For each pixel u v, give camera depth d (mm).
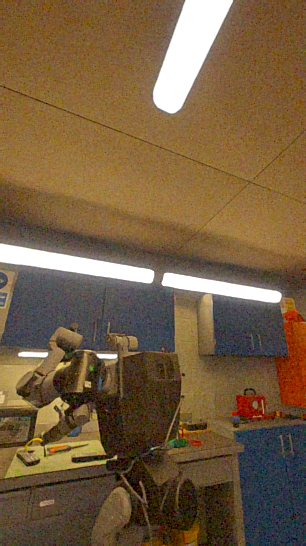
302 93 995
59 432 1165
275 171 1391
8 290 1791
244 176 1430
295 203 1660
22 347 1489
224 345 2082
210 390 2187
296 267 2718
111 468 787
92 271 1934
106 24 799
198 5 688
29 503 1016
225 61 893
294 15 775
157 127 1142
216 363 2306
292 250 2325
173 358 914
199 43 766
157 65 907
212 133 1169
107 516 715
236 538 1308
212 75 936
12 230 1951
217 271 2709
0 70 926
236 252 2376
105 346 1657
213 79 949
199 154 1285
